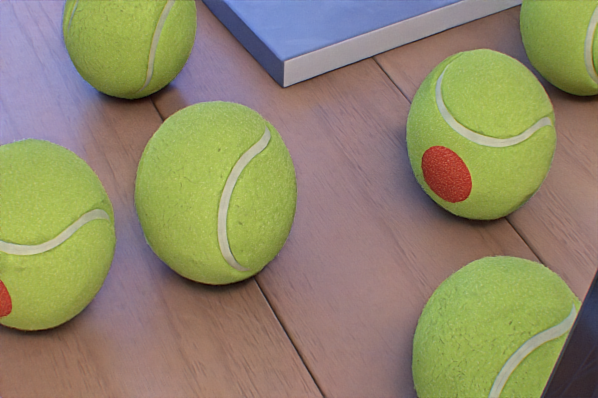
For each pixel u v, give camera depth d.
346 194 0.535
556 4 0.560
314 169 0.547
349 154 0.556
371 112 0.581
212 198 0.445
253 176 0.450
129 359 0.458
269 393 0.449
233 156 0.448
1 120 0.565
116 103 0.578
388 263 0.503
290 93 0.590
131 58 0.542
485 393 0.388
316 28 0.604
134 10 0.537
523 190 0.494
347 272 0.498
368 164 0.551
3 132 0.558
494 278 0.401
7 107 0.573
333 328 0.475
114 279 0.490
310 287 0.491
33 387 0.445
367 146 0.561
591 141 0.572
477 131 0.481
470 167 0.485
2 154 0.440
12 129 0.560
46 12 0.637
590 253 0.513
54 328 0.468
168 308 0.479
